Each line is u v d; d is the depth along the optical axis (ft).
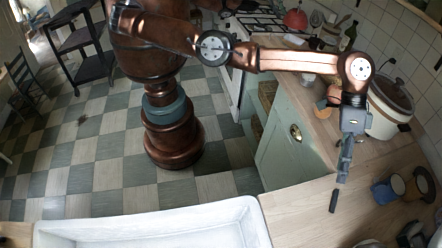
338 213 1.578
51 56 9.086
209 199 4.625
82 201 4.296
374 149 2.019
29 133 5.462
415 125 2.109
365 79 1.041
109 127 5.747
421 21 1.480
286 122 2.912
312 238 1.455
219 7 3.260
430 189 1.609
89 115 6.030
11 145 5.059
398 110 1.600
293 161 2.886
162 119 3.788
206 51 1.500
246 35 3.554
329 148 2.000
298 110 2.409
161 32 1.566
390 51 2.300
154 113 3.638
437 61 1.466
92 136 5.518
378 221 1.501
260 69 1.506
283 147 3.219
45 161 4.849
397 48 2.124
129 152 5.259
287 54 1.380
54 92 6.843
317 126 2.174
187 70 7.501
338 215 1.567
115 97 6.554
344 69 1.084
